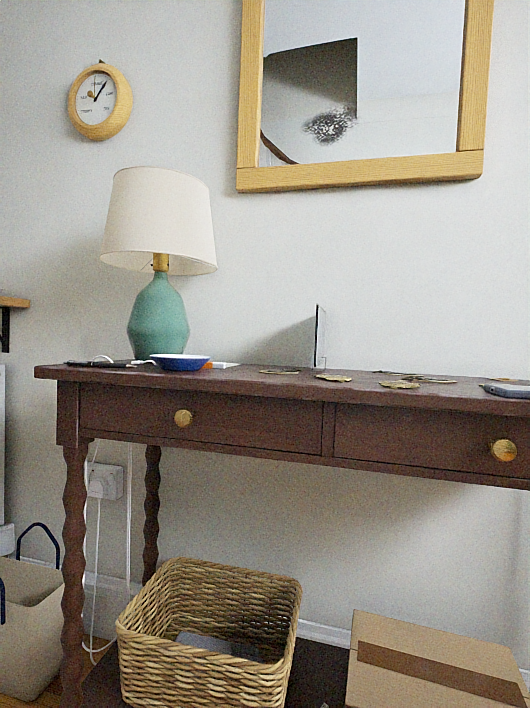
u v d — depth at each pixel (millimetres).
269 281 892
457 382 626
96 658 961
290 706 696
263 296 897
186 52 923
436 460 497
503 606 791
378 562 852
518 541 780
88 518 1045
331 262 854
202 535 960
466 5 756
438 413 494
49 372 611
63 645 659
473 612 806
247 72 861
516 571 783
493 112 763
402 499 834
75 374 599
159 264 796
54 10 1012
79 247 1020
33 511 1092
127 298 989
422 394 471
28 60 1039
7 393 1100
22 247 1067
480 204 775
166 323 760
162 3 934
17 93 1052
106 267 1001
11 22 1049
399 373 728
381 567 851
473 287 784
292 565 903
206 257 758
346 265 846
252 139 864
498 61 758
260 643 832
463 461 488
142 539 1004
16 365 1088
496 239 770
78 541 657
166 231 700
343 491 866
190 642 802
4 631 835
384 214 822
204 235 759
